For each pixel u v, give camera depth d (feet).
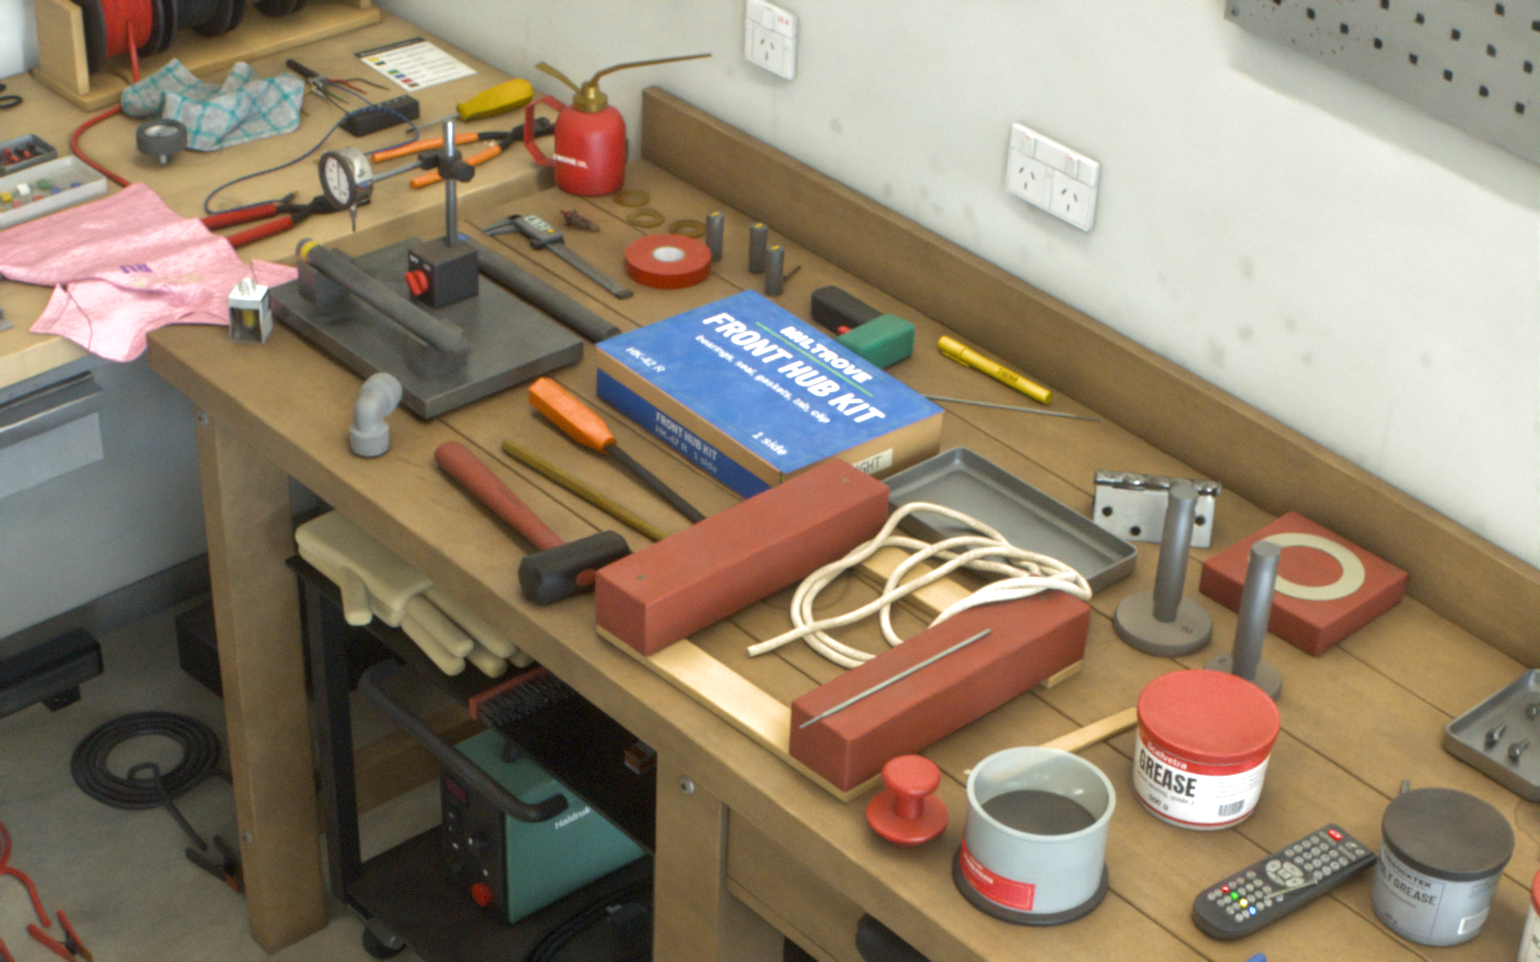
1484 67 7.223
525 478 8.600
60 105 10.574
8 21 10.642
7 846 11.613
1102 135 8.547
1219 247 8.384
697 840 8.170
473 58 10.997
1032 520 8.513
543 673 9.291
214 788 12.011
